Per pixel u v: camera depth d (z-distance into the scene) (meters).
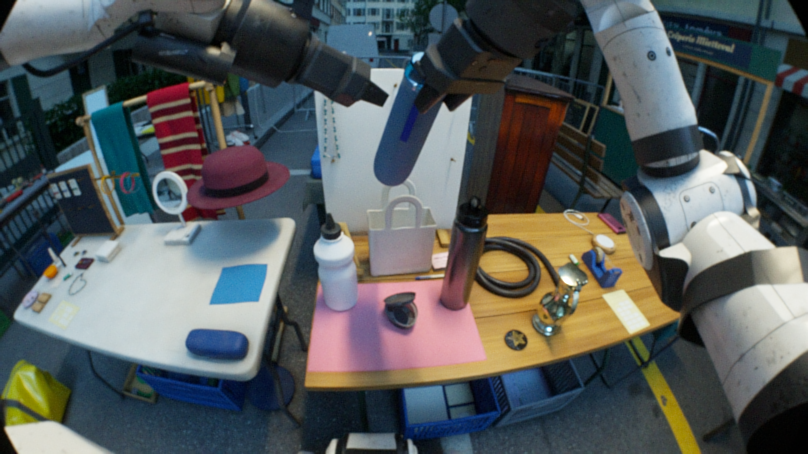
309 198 1.212
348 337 0.605
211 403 0.956
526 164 1.578
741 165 0.132
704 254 0.135
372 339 0.604
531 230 0.974
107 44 0.121
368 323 0.639
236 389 1.002
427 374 0.541
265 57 0.226
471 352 0.581
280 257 0.813
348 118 0.696
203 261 0.772
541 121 1.420
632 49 0.153
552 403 0.946
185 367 0.490
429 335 0.618
